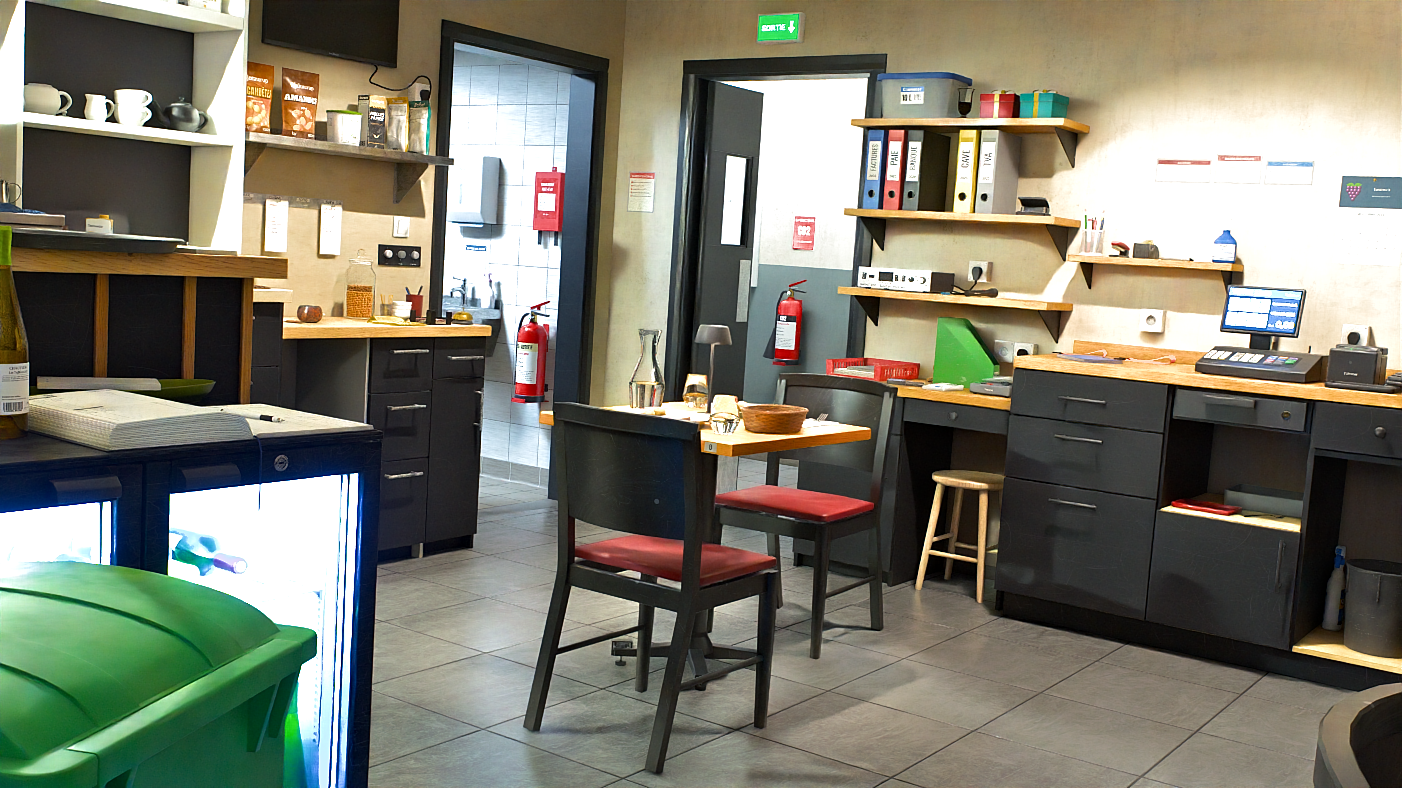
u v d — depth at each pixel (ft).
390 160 17.742
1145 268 17.003
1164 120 16.785
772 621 11.899
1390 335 15.439
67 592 4.923
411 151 18.016
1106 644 15.495
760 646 11.914
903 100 17.982
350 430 7.590
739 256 21.940
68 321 8.052
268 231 16.600
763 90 27.308
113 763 4.025
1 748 3.893
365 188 17.787
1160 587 15.170
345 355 16.617
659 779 10.671
